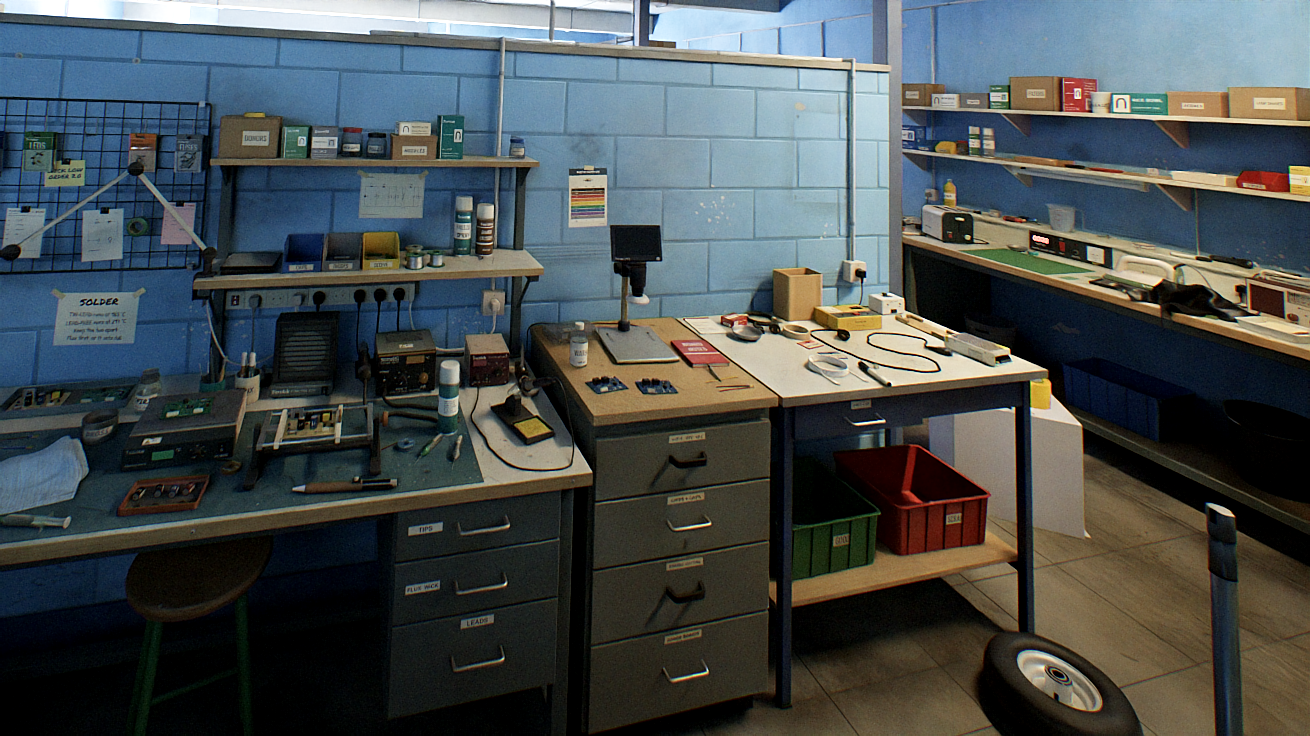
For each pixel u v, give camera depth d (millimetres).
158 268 1823
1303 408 2627
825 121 2493
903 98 4371
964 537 1978
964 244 3639
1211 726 1669
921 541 1941
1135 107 3092
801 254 2427
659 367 1827
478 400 1747
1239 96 2701
